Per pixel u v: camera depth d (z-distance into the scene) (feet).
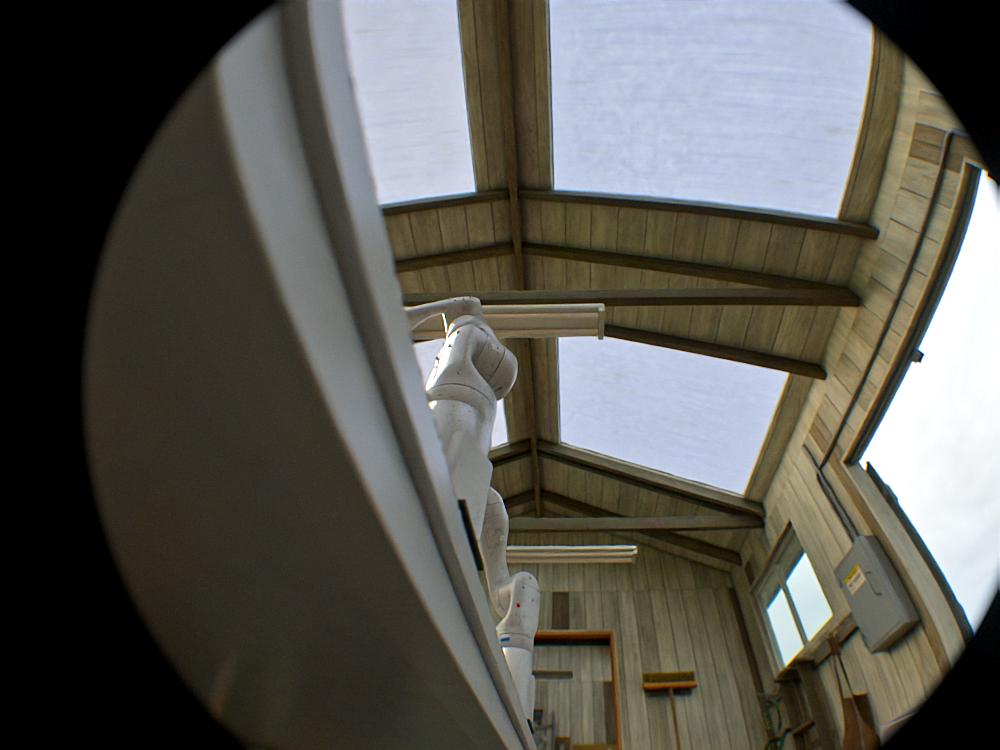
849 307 6.608
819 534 7.482
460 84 6.844
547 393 10.914
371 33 5.891
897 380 5.730
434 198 7.572
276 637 1.329
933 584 4.916
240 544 0.965
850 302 6.317
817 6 4.734
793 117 5.757
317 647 1.355
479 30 6.365
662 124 6.577
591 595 11.552
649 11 5.688
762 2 5.029
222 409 0.698
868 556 5.824
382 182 7.242
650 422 10.207
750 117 6.003
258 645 1.400
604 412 10.642
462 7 6.068
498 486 12.659
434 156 7.348
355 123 0.504
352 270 0.548
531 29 6.356
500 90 7.034
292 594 1.112
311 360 0.478
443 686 1.147
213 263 0.399
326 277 0.509
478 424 1.483
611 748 14.225
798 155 6.018
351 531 0.675
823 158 5.890
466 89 6.821
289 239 0.432
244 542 0.958
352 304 0.578
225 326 0.445
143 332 0.601
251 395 0.504
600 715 15.244
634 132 6.821
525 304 6.425
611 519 10.059
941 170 4.353
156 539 0.988
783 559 10.120
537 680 16.383
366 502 0.627
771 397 8.512
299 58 0.396
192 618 1.314
